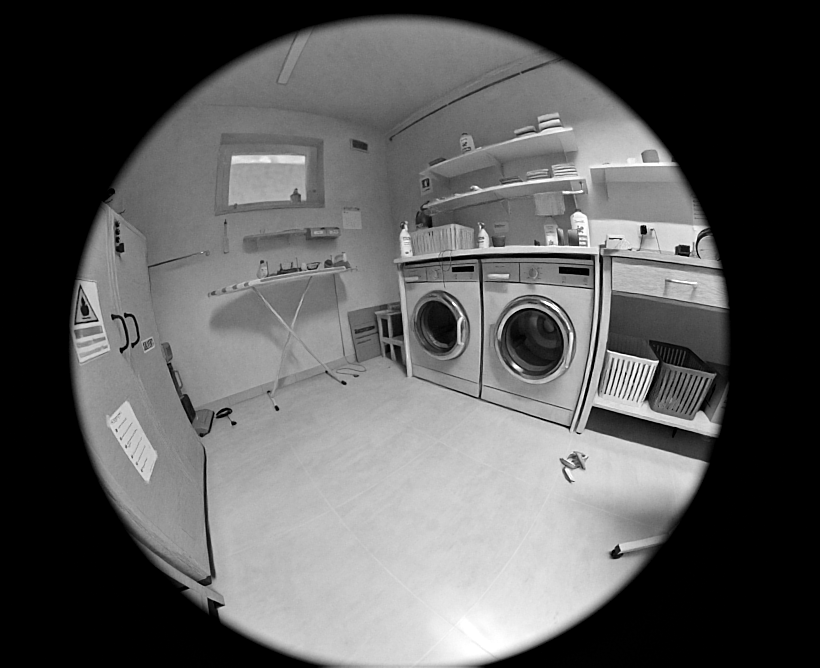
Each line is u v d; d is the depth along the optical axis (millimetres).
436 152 1570
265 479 801
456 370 1447
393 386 1675
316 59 661
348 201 1873
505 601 285
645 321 818
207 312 1268
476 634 215
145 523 183
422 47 650
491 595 315
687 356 550
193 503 447
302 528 582
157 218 800
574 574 282
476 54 666
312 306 1876
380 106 1385
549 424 1000
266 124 1098
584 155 758
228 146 1063
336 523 622
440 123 1394
